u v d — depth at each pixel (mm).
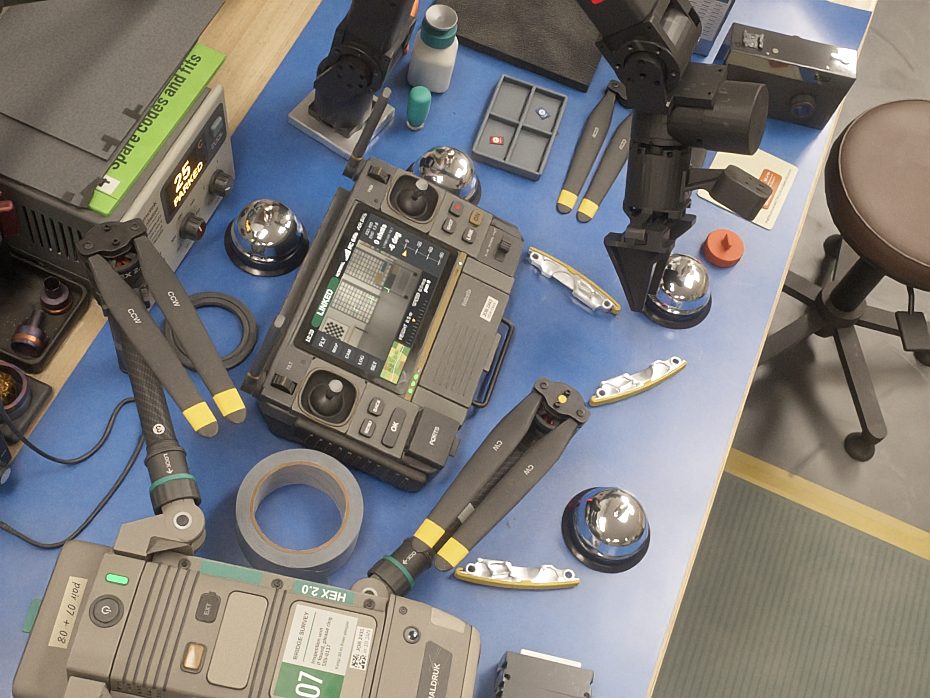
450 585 1082
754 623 1922
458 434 1153
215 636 850
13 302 1143
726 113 1049
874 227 1737
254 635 855
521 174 1307
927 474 2103
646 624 1092
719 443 1191
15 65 1101
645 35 1016
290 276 1208
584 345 1222
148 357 908
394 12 1113
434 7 1281
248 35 1348
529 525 1120
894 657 1931
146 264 944
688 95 1051
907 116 1842
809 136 1400
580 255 1273
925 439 2136
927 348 1789
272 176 1262
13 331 1129
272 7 1373
